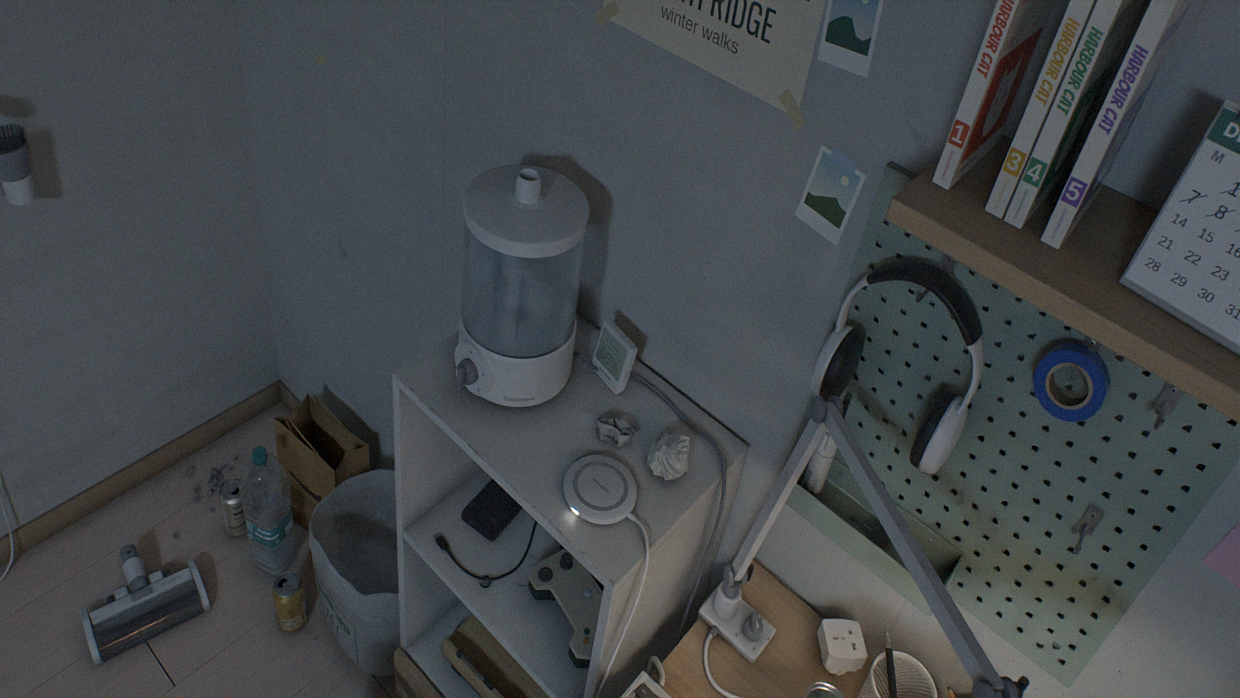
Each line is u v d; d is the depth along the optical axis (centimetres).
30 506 187.7
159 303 191.2
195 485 208.5
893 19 83.9
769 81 95.7
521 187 103.7
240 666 178.9
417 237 157.7
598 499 104.9
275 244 201.8
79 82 157.8
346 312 188.6
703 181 107.3
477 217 102.4
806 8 89.6
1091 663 93.6
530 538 135.5
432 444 129.7
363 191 165.3
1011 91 73.8
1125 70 59.2
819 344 103.9
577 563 129.4
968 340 82.3
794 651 113.8
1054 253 65.9
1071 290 62.5
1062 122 63.1
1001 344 86.3
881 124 88.6
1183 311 61.2
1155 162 72.8
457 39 130.3
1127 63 59.0
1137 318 61.1
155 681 174.1
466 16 127.0
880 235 91.4
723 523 123.7
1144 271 62.7
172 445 210.1
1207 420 75.6
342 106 159.7
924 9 81.6
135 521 199.9
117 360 189.0
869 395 99.5
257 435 223.4
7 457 178.5
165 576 186.7
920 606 95.6
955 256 66.6
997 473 91.7
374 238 168.7
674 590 118.7
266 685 176.9
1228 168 58.5
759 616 115.4
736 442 116.6
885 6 84.0
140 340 191.4
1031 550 92.1
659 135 109.6
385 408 192.1
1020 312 83.8
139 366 194.1
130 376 193.4
